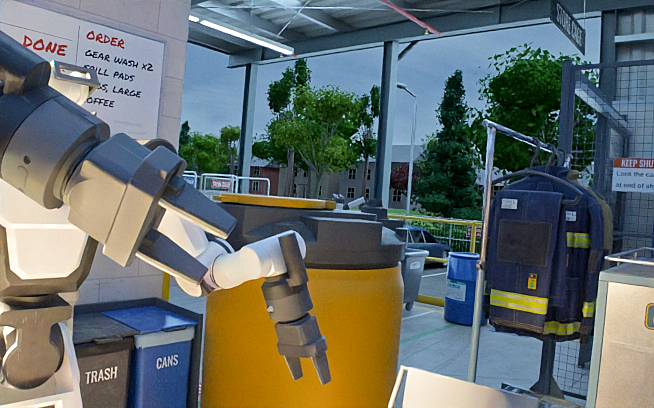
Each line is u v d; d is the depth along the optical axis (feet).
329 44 25.545
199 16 18.733
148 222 1.391
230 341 7.219
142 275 8.428
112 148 1.332
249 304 7.057
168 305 8.298
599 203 8.735
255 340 6.997
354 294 7.041
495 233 8.386
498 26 19.899
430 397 4.850
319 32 27.230
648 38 16.182
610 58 17.180
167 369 7.398
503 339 16.403
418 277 19.718
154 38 8.288
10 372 2.903
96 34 7.559
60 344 3.185
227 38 27.819
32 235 2.791
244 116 29.347
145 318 7.634
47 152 1.274
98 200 1.347
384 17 24.369
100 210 1.365
